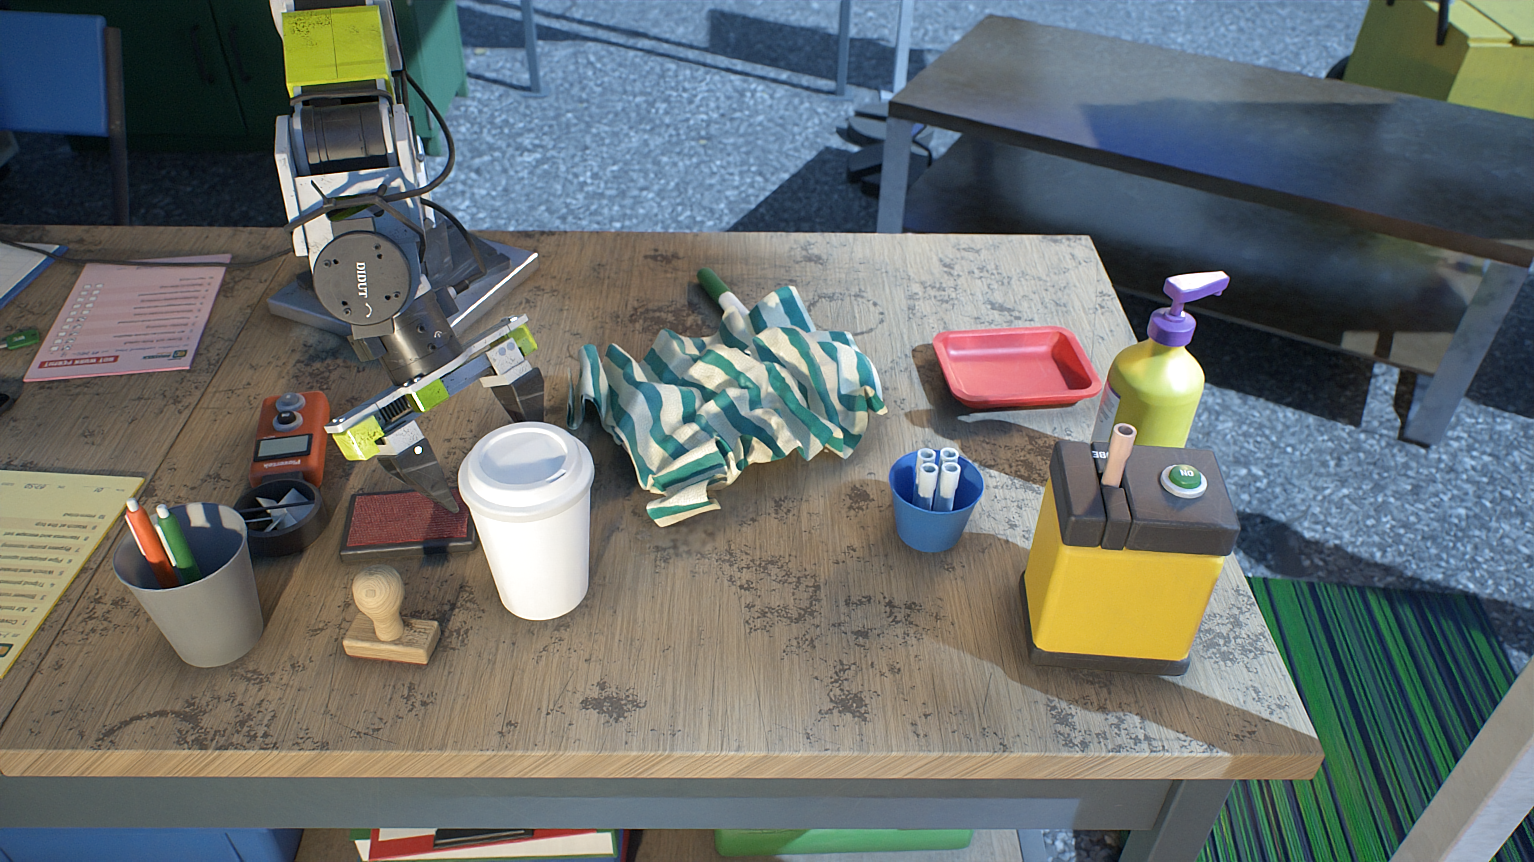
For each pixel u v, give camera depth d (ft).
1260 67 8.267
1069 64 8.255
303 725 2.542
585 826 2.923
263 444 3.127
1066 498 2.438
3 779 2.770
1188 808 2.830
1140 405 2.888
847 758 2.516
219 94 9.734
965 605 2.847
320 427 3.221
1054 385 3.541
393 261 2.279
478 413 3.406
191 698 2.594
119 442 3.278
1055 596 2.549
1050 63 8.264
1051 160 9.104
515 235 4.218
